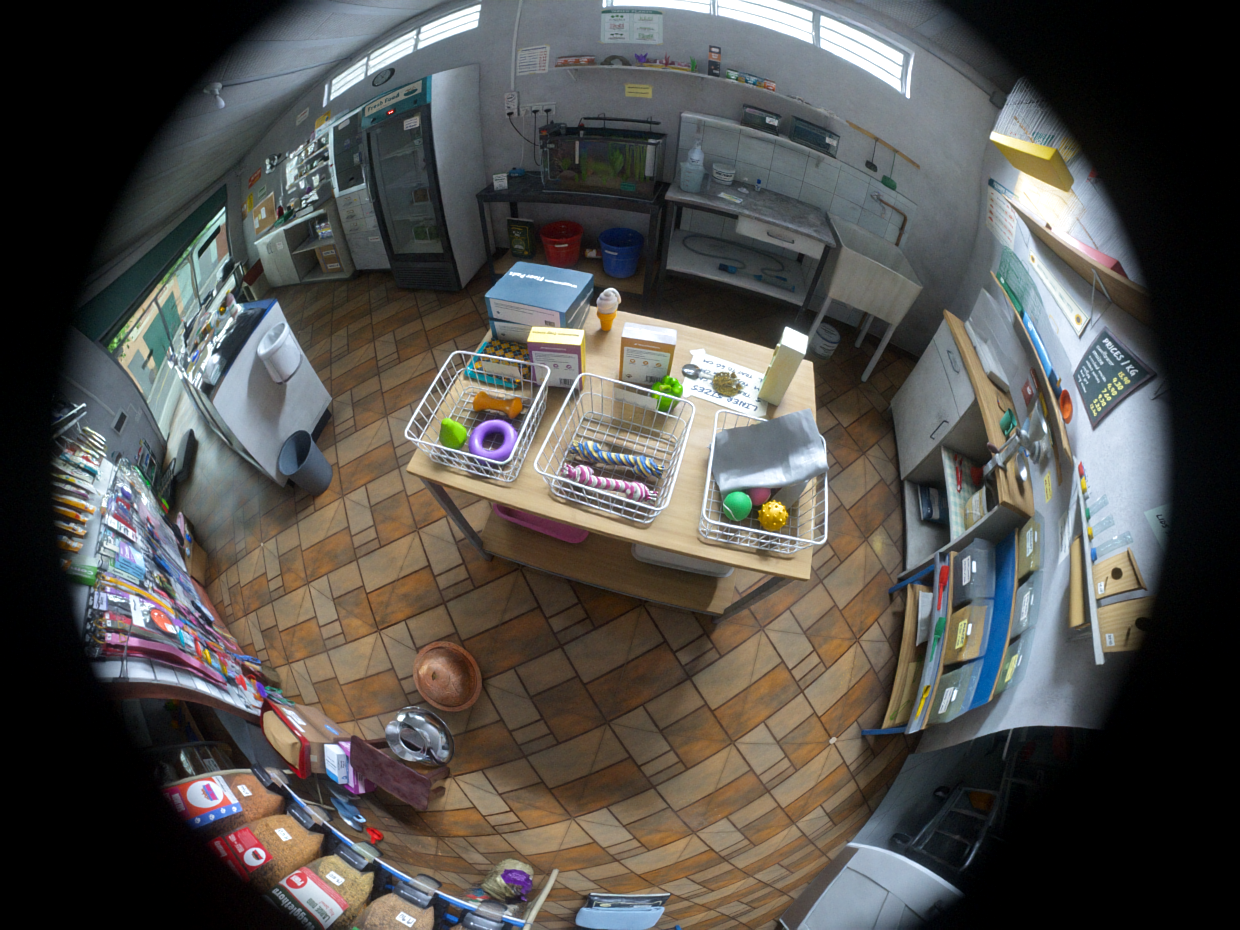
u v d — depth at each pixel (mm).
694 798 1104
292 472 1611
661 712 1323
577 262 2437
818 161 1498
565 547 1487
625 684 1382
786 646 1448
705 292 2543
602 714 1316
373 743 983
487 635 1457
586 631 1488
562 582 1586
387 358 2193
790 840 847
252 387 1233
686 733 1273
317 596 1447
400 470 1812
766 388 1042
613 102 1549
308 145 1316
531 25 850
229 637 1080
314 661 1271
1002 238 720
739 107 1378
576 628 1492
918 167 1060
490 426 969
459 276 2371
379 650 1368
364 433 1914
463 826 942
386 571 1555
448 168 1730
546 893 528
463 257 2328
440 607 1499
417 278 2390
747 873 711
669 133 1681
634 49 1119
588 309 1223
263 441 1397
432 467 948
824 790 1028
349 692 1233
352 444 1877
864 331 2233
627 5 628
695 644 1466
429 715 1228
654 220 1849
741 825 987
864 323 2211
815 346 2238
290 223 1957
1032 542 635
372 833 649
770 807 1029
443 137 1509
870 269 1542
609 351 1153
